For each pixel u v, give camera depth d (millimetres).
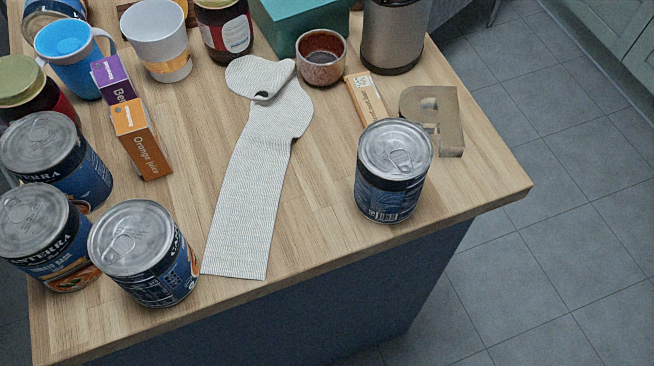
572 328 1449
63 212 504
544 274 1536
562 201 1672
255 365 1048
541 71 1984
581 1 1889
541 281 1524
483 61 2012
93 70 614
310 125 701
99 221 499
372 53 723
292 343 1009
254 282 580
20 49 779
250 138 682
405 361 1400
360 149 546
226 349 858
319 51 753
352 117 708
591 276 1533
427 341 1429
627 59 1773
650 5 1619
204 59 768
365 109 693
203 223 620
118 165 665
